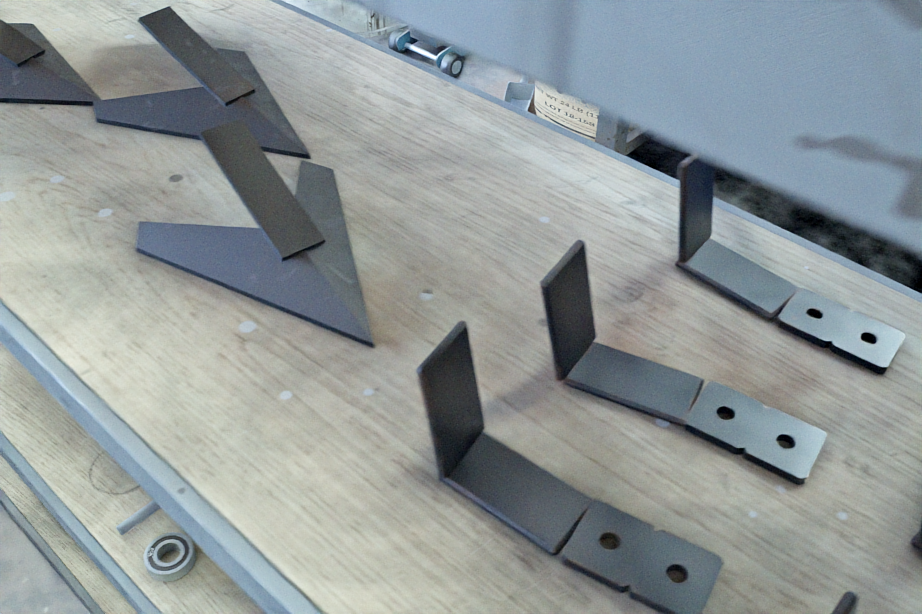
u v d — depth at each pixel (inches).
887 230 4.75
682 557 18.91
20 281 25.70
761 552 19.33
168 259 26.19
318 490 20.41
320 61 35.98
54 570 58.57
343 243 26.87
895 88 4.33
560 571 18.94
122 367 23.21
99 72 35.15
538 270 26.35
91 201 28.66
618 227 27.96
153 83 34.51
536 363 23.51
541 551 19.30
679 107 5.28
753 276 25.85
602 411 22.30
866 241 86.21
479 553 19.24
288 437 21.55
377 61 36.03
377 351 23.77
